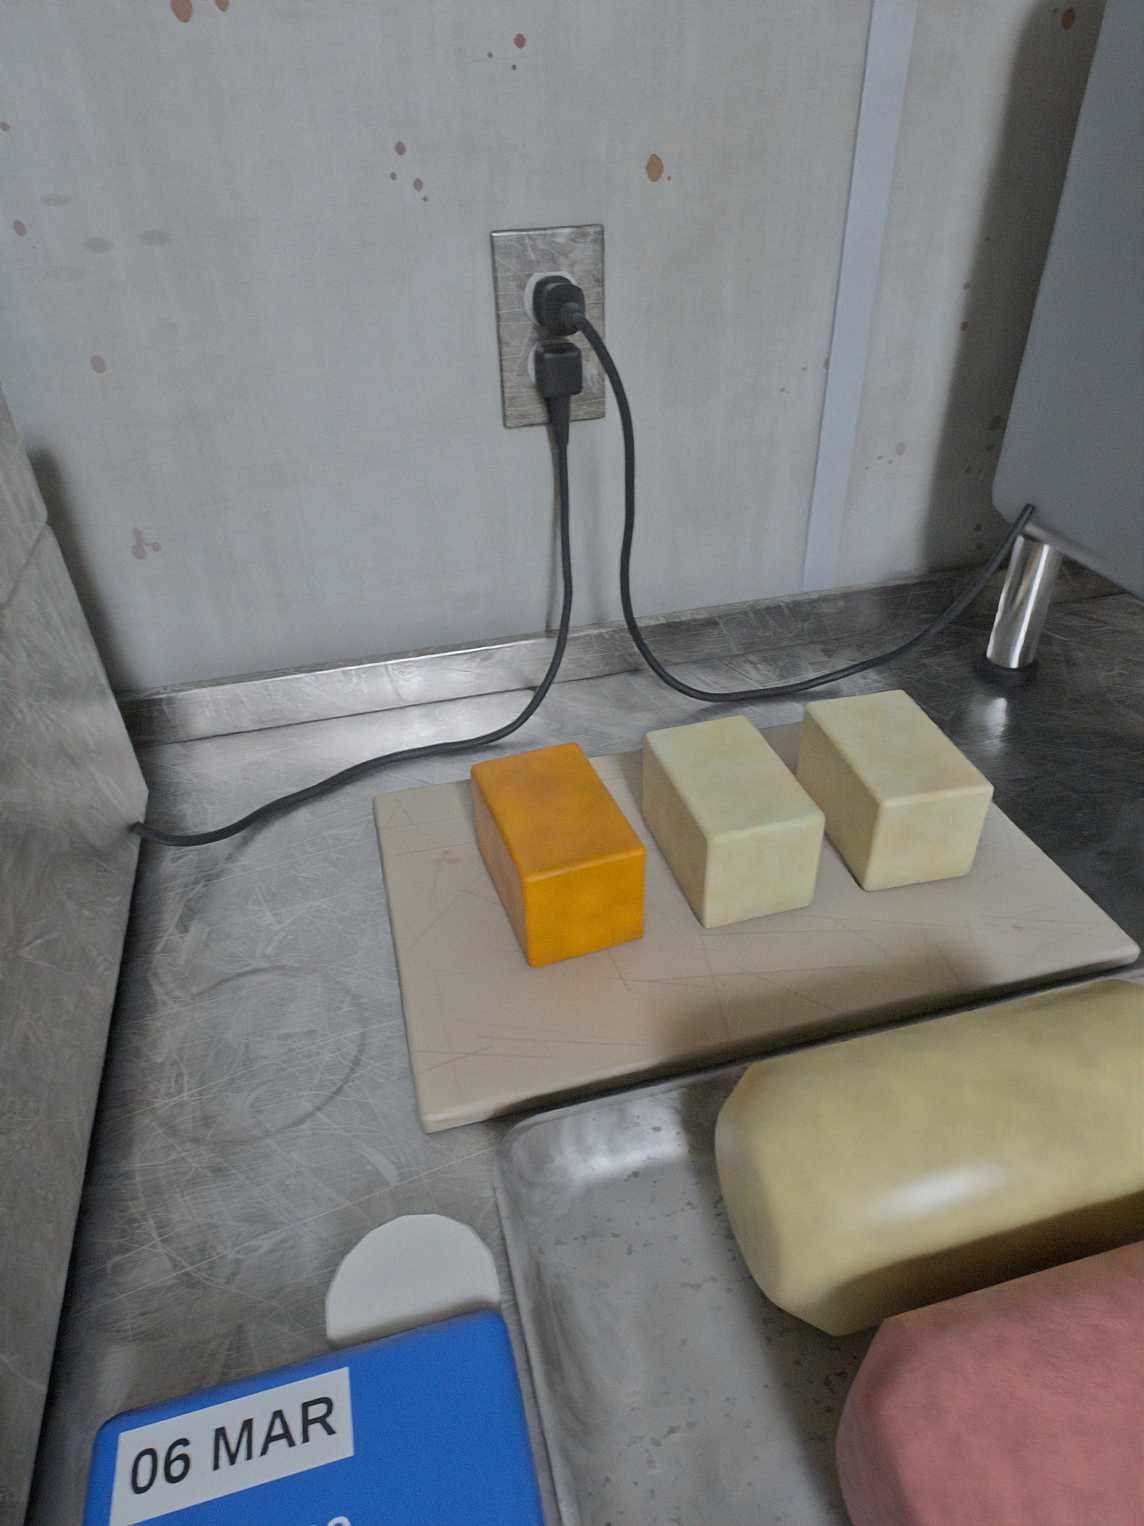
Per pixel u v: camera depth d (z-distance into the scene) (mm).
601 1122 397
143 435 584
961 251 649
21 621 419
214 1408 298
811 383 674
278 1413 297
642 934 487
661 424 663
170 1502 279
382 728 681
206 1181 403
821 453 703
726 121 570
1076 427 569
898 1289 303
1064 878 519
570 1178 395
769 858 475
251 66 500
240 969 499
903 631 776
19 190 505
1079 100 614
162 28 483
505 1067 429
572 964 478
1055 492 595
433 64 519
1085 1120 318
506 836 464
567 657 714
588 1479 303
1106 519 559
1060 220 557
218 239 538
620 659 727
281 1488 281
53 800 419
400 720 688
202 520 621
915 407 705
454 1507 276
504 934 496
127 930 524
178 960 505
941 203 628
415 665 685
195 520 620
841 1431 282
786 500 721
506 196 562
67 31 475
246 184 528
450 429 628
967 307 672
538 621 725
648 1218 383
